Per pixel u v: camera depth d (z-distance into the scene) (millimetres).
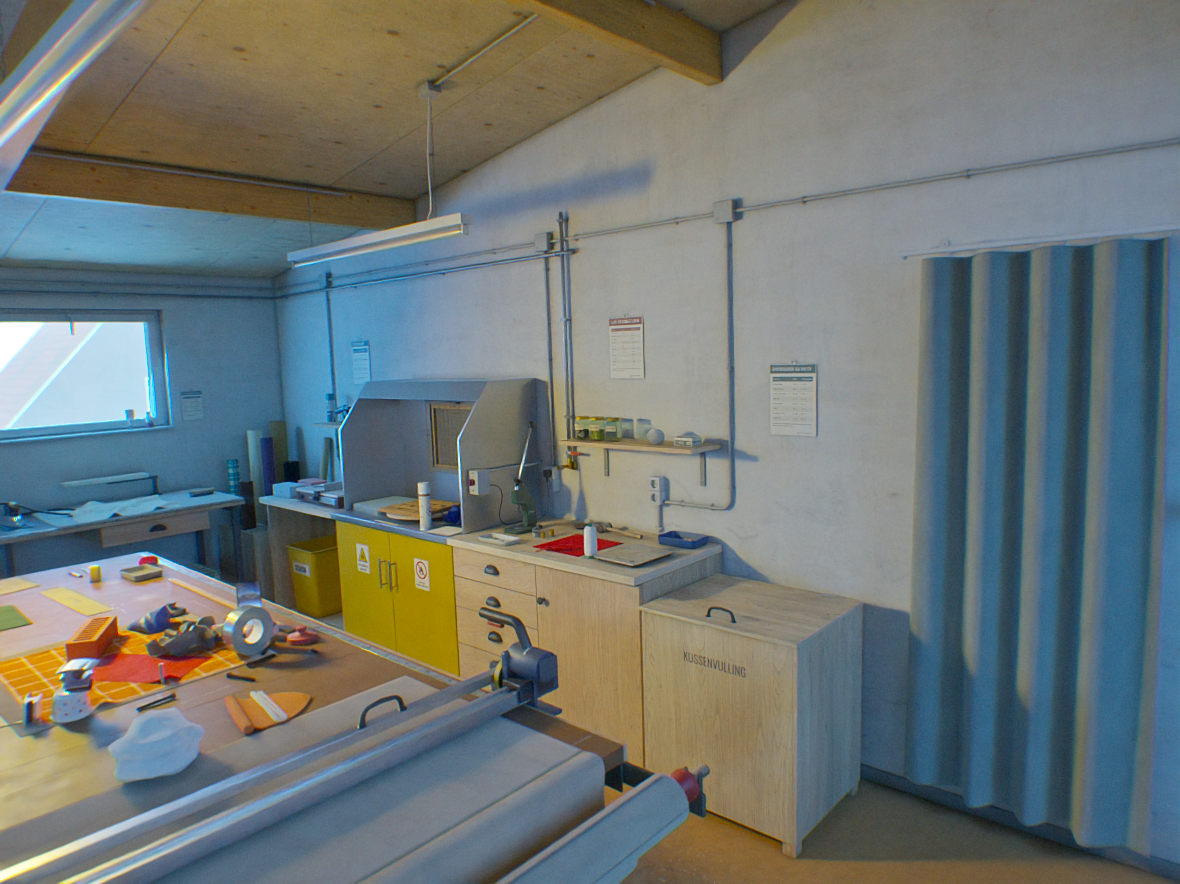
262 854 1392
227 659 2334
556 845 1377
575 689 3397
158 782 1645
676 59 3040
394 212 4666
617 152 3704
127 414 5326
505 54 3167
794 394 3223
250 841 1431
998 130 2616
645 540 3662
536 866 1317
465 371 4625
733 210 3299
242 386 5922
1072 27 2438
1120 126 2384
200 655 2372
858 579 3127
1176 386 2363
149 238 4680
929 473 2747
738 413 3417
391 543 4235
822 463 3179
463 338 4605
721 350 3441
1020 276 2558
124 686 2151
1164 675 2460
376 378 5256
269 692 2095
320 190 4276
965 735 2781
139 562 3426
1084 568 2497
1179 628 2420
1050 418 2468
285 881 1317
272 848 1409
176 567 3434
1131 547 2398
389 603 4314
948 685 2854
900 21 2786
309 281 5707
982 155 2658
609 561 3281
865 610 3121
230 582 5333
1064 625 2570
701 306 3485
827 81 2991
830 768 2869
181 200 3758
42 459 4961
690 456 3612
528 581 3525
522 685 1942
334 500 4665
